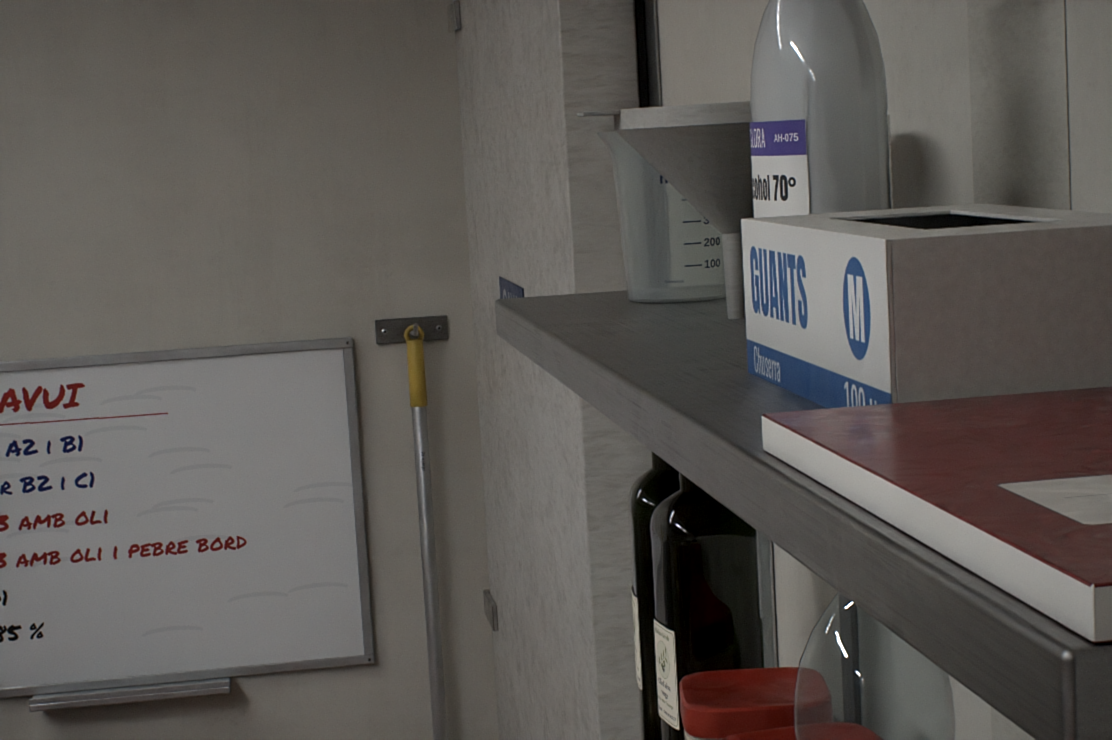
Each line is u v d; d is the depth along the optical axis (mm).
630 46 2093
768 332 959
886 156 1048
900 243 771
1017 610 501
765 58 1060
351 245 3387
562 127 2103
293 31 3337
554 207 2200
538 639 2619
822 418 742
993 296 778
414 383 3364
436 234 3405
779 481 713
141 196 3330
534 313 1402
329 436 3403
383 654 3468
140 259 3340
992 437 677
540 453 2465
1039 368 784
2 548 3345
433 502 3452
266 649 3425
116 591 3379
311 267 3382
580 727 2295
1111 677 465
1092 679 464
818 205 1038
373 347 3410
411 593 3463
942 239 773
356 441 3406
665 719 1419
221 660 3417
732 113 1202
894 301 773
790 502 699
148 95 3315
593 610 2151
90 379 3337
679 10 1957
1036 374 784
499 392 2854
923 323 776
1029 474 606
